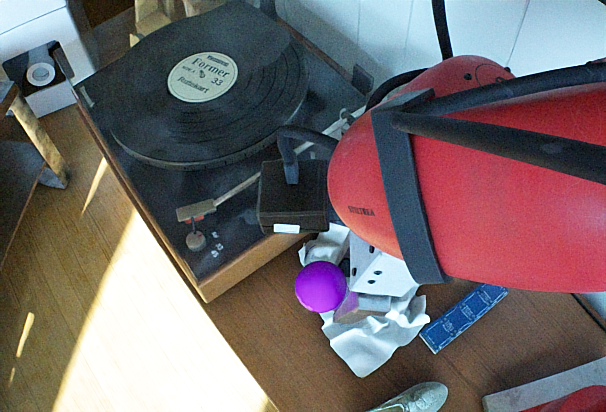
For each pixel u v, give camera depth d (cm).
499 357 57.5
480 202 16.8
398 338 57.9
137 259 134.0
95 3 195.8
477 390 55.6
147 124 64.2
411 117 15.3
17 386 115.4
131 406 113.9
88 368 118.6
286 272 64.3
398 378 57.0
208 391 116.0
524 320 59.7
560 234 14.7
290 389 56.8
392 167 18.8
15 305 127.3
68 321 125.1
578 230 14.2
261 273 64.3
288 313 61.5
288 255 65.4
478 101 16.5
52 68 148.2
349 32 78.8
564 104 14.7
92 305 127.4
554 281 16.2
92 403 114.0
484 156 16.2
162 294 128.8
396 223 19.4
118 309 126.8
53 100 159.5
